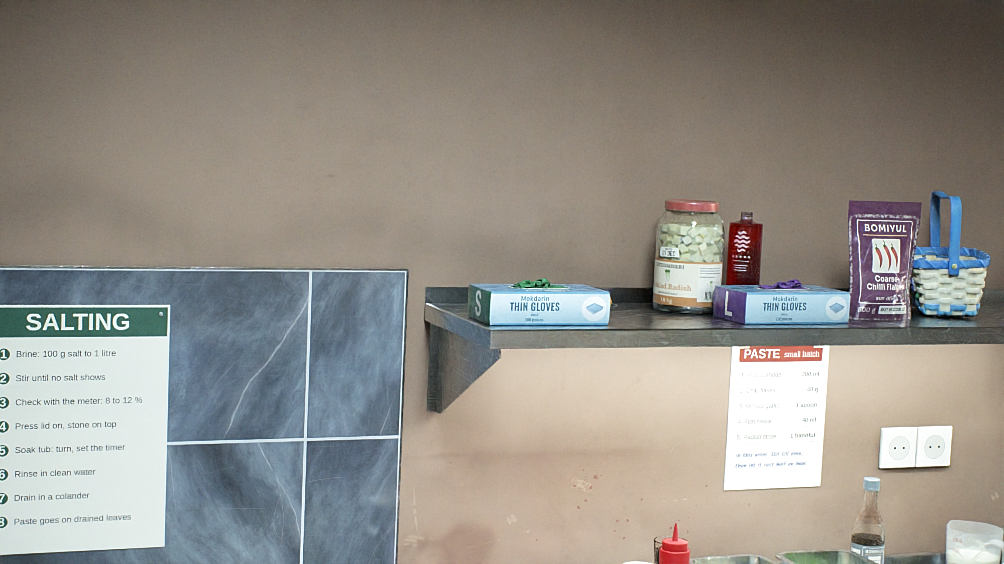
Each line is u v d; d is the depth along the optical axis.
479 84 3.122
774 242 3.376
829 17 3.360
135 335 2.944
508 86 3.143
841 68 3.383
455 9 3.090
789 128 3.358
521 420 3.231
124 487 2.968
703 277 3.131
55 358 2.901
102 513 2.960
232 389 3.018
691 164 3.292
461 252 3.149
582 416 3.274
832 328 3.040
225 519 3.041
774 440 3.427
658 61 3.242
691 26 3.258
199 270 2.973
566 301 2.901
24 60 2.838
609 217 3.245
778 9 3.319
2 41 2.823
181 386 2.985
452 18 3.090
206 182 2.968
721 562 3.295
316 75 3.014
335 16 3.014
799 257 3.400
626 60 3.219
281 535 3.081
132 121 2.912
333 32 3.016
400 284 3.104
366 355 3.097
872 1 3.390
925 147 3.473
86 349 2.917
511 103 3.149
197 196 2.966
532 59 3.153
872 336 3.070
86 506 2.949
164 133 2.933
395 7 3.050
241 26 2.958
